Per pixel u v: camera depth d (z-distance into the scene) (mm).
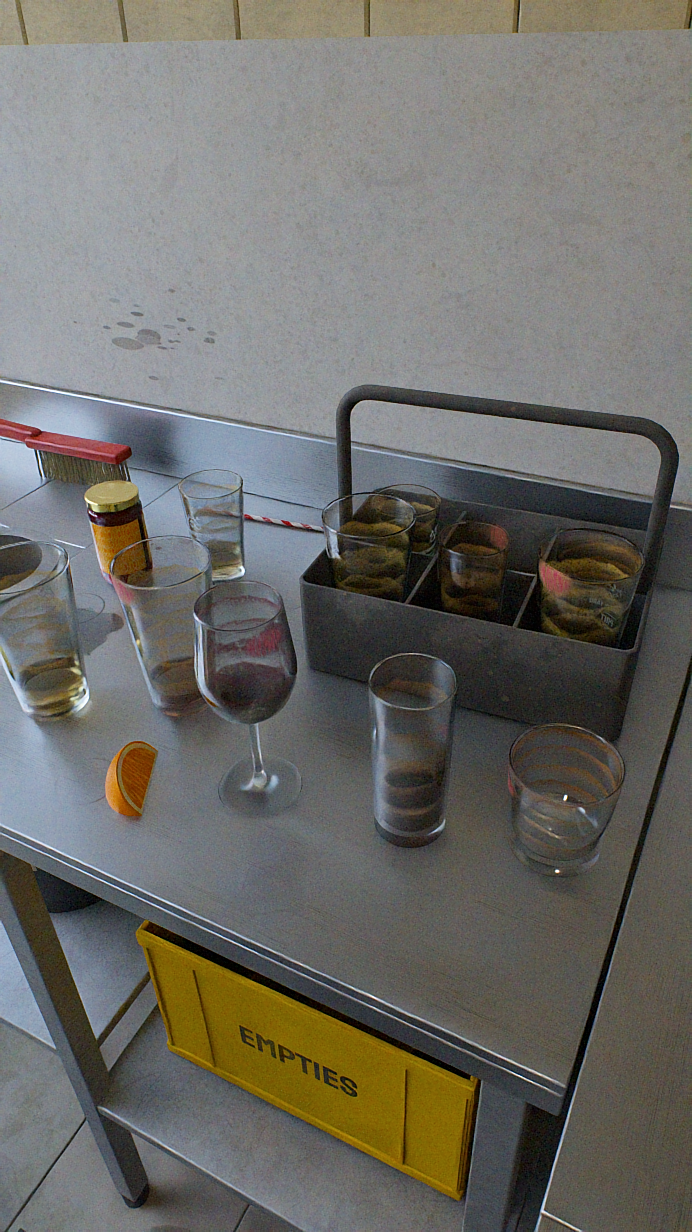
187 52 902
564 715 756
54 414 1271
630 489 931
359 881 646
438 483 1025
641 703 801
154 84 938
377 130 855
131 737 784
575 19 734
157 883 650
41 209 1098
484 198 842
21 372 1274
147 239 1048
